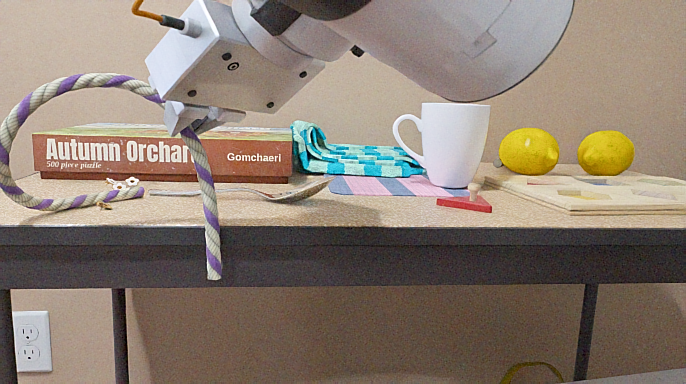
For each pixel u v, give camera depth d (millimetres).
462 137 638
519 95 988
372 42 233
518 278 531
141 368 998
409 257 512
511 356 1089
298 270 501
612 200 572
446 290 1044
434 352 1066
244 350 1016
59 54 879
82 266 476
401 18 214
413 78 270
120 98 904
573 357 1108
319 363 1040
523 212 552
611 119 1019
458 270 521
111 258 478
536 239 493
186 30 324
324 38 332
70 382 986
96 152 636
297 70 371
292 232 463
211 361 1012
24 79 880
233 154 651
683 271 552
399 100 962
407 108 967
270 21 321
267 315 1008
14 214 465
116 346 896
